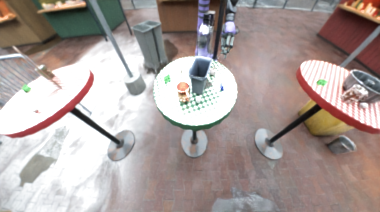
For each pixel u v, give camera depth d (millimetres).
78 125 1808
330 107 618
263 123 1756
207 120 563
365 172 1271
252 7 6639
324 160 1390
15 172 1366
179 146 1566
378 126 514
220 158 1457
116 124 1804
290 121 1764
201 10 748
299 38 3831
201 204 1179
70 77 827
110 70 2770
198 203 1185
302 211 1104
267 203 1163
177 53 3196
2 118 603
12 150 1553
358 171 1284
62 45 3966
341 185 1213
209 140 1609
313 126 1581
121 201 1204
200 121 561
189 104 629
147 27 2078
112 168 1408
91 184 1300
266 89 2226
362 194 1140
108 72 2719
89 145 1597
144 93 2226
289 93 2148
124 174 1365
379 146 1454
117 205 1182
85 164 1438
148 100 2109
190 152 1490
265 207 1144
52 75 830
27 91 748
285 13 6010
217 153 1496
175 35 4033
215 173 1354
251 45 3446
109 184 1301
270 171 1346
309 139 1573
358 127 556
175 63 892
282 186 1247
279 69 2647
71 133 1720
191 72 607
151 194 1241
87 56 3295
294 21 5098
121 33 4373
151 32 2039
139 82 2100
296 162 1394
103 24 1383
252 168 1373
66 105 660
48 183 1299
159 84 740
